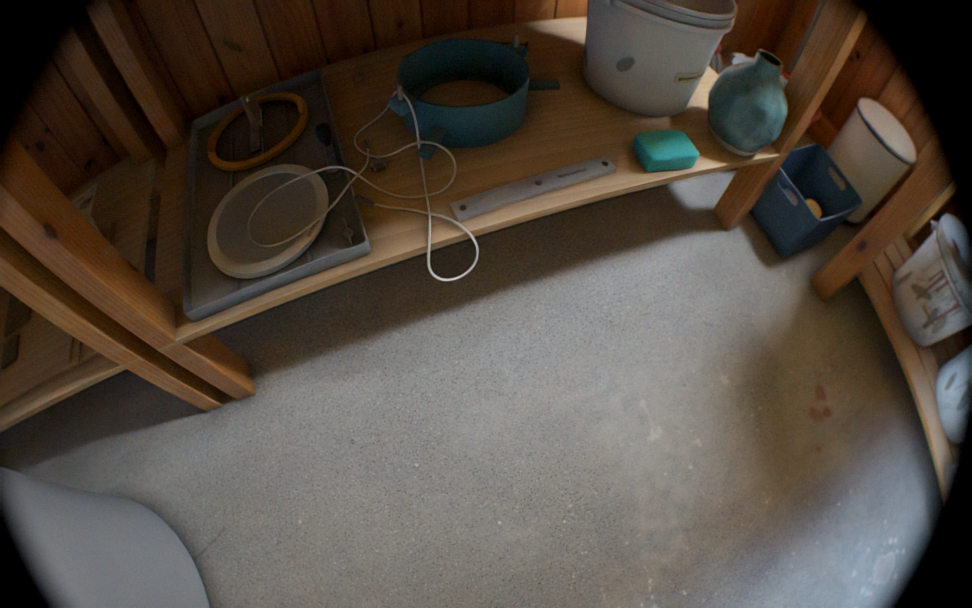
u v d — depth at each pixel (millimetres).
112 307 450
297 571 714
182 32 605
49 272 374
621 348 885
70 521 425
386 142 717
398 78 661
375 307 927
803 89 584
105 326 492
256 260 609
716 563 701
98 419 820
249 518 752
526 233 996
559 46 845
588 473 789
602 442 811
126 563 491
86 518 474
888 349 865
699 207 1033
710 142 728
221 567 707
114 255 445
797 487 747
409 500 774
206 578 694
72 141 646
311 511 763
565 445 811
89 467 769
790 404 823
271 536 740
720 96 642
